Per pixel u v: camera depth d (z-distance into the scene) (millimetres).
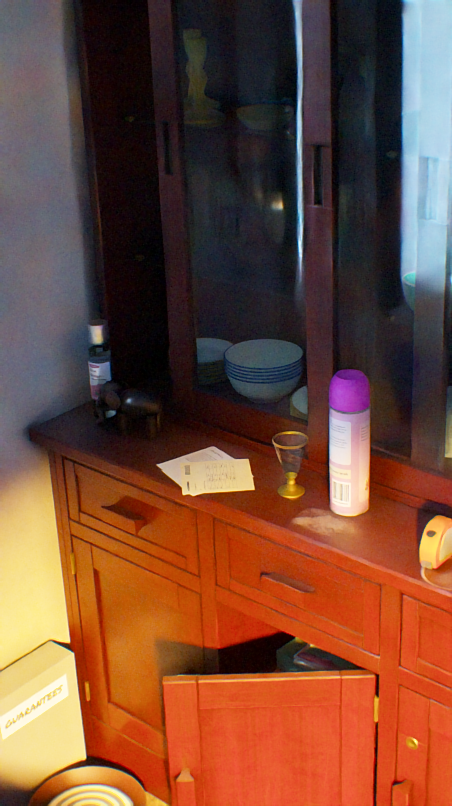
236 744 1973
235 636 2204
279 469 2086
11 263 2180
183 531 2119
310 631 1974
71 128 2207
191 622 2186
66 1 2123
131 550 2234
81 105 2212
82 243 2301
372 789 2003
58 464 2298
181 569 2153
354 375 1855
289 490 1998
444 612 1762
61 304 2299
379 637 1876
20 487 2336
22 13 2057
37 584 2439
